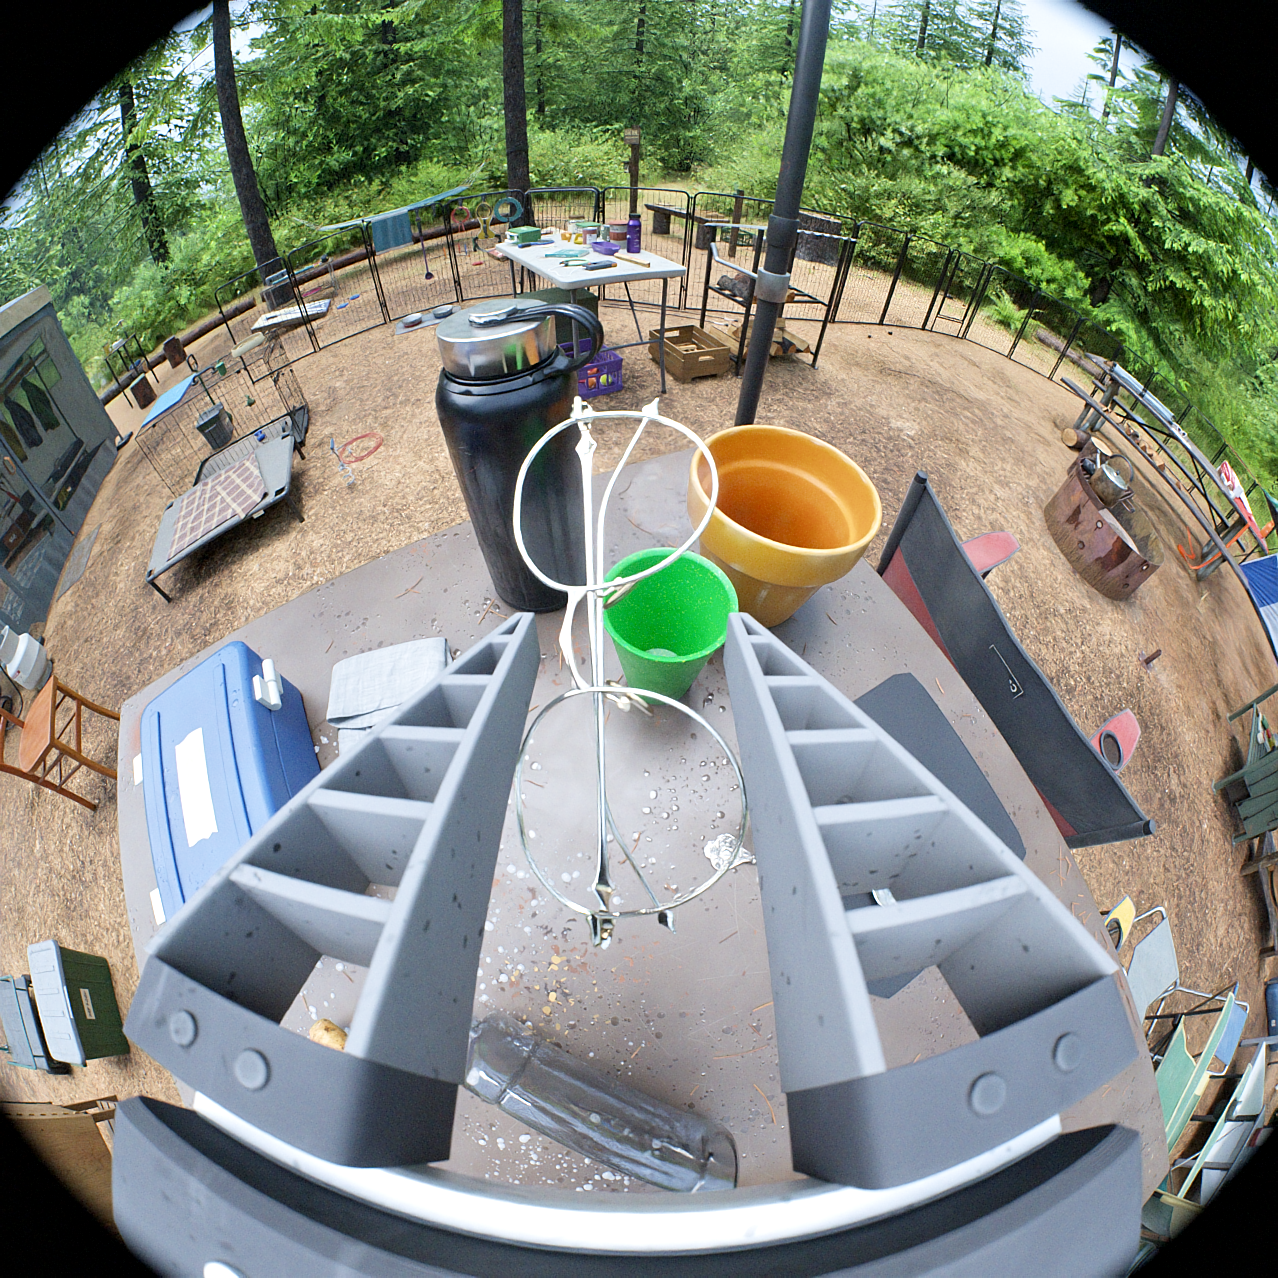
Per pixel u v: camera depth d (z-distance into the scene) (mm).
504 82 2869
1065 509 1859
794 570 285
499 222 5574
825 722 79
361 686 335
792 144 296
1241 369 3219
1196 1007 592
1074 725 436
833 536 354
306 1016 220
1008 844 299
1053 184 2699
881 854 59
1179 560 2152
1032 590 1761
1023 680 505
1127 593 1729
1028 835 305
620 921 281
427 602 399
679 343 2529
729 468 357
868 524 304
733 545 289
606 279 1557
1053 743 477
